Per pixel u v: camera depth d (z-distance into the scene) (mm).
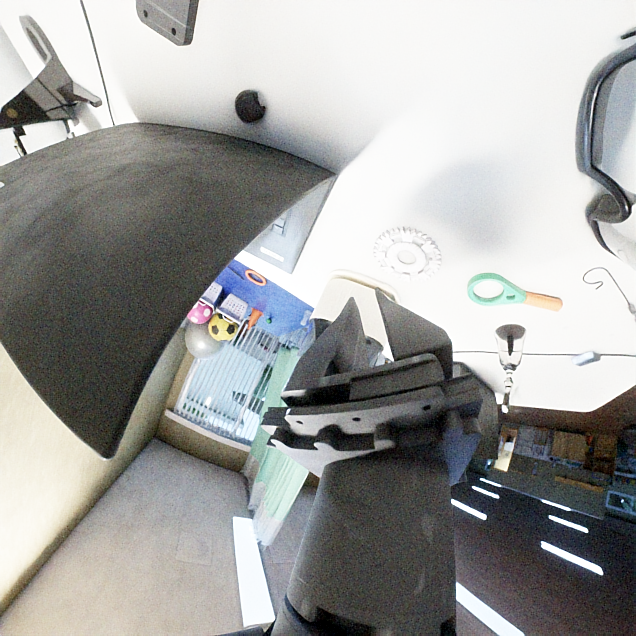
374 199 160
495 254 130
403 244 192
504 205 83
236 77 57
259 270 436
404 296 295
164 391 1941
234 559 779
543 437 2228
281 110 89
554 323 125
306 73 54
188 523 938
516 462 2627
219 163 80
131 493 816
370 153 112
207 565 602
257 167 92
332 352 76
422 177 111
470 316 241
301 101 79
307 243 280
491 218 102
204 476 1841
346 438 54
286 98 77
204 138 95
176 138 81
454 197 110
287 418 57
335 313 280
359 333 114
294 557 1031
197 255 51
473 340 289
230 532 1098
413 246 187
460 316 256
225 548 863
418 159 97
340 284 299
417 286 256
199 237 54
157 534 625
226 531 1087
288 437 62
